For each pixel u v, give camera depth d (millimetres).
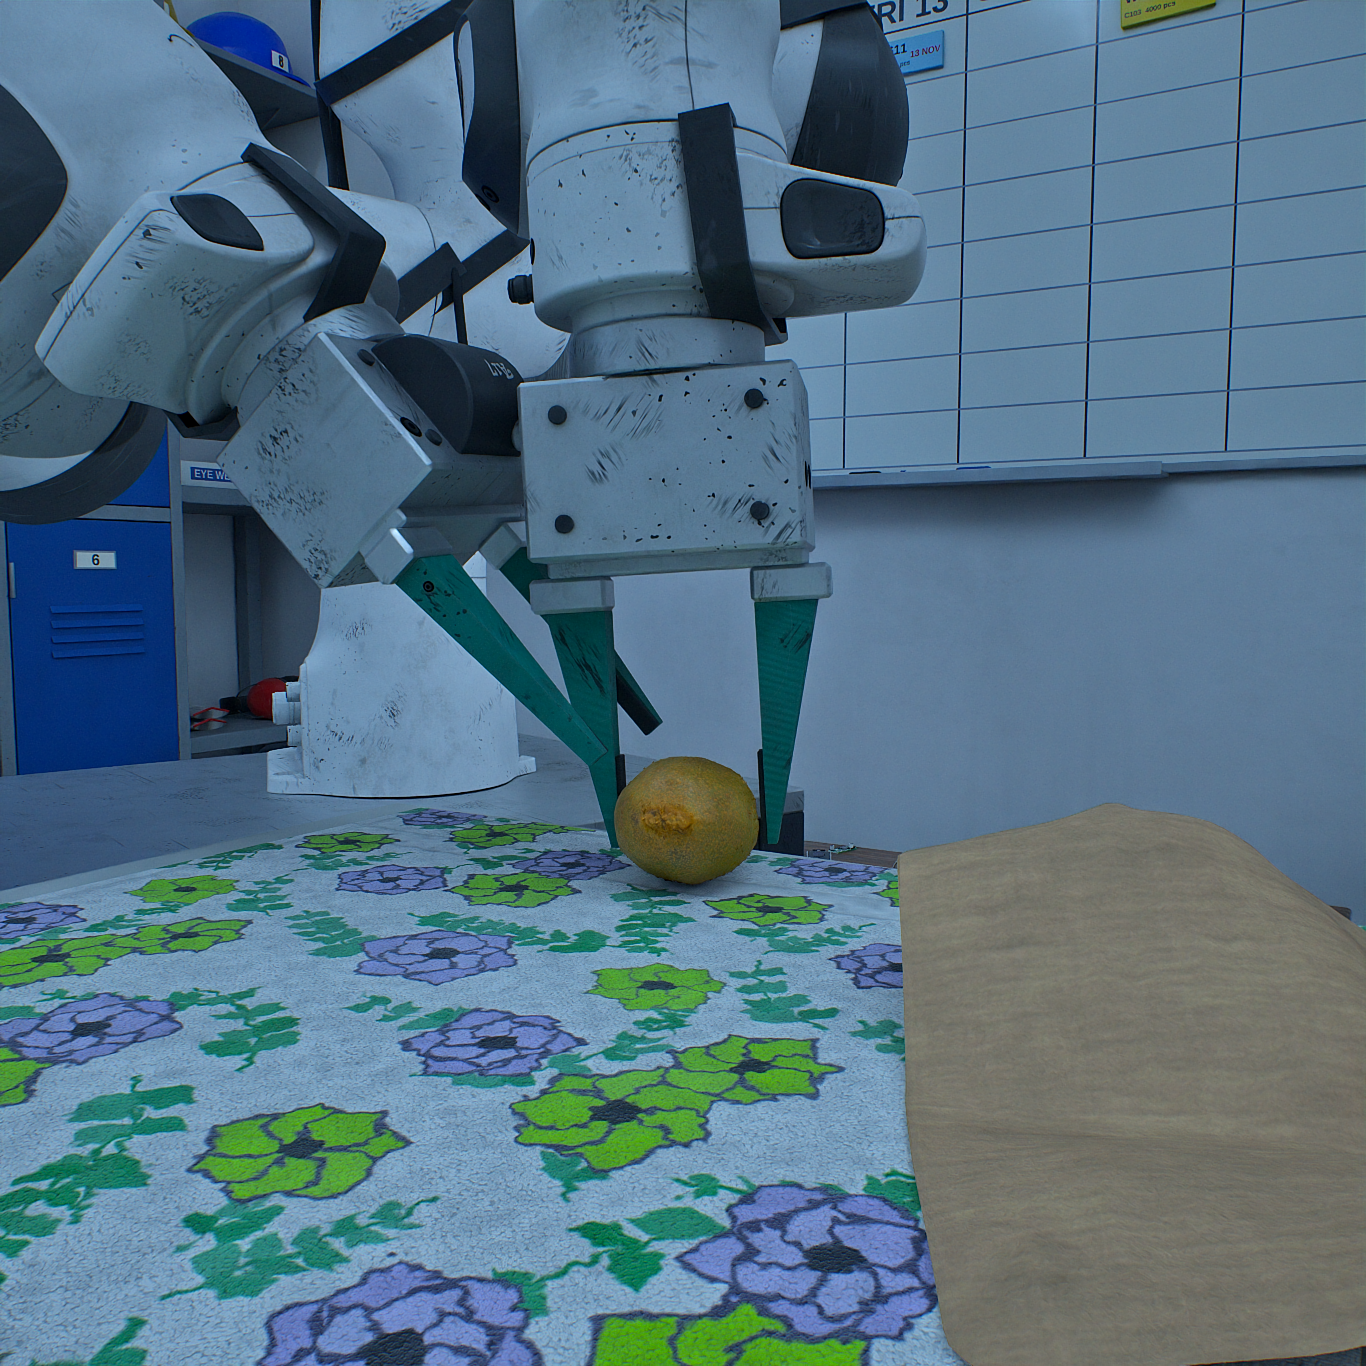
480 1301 179
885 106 480
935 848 305
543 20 385
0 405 433
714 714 2112
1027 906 280
